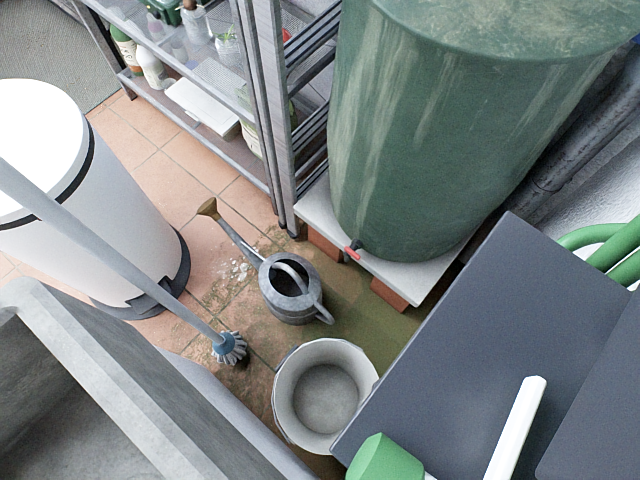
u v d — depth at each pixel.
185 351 1.338
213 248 1.480
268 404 1.278
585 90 0.603
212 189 1.576
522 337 0.267
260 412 1.269
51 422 0.729
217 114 1.398
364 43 0.588
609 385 0.101
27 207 0.386
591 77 0.564
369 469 0.205
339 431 1.235
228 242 1.490
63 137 0.822
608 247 0.301
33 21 1.909
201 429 0.556
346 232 1.141
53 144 0.813
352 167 0.821
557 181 0.958
